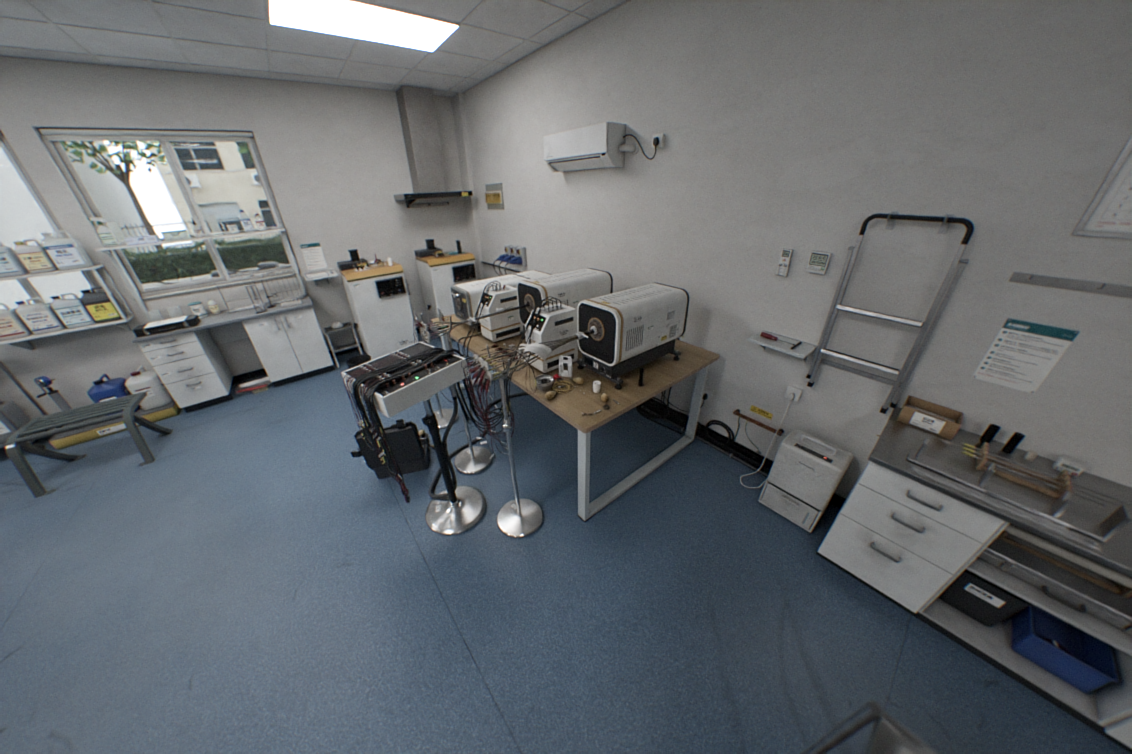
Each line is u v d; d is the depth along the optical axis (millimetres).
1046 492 1162
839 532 1629
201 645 1460
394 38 2459
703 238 2286
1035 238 1186
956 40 1175
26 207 2465
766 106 1739
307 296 3864
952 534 1262
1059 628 1329
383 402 1533
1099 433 1197
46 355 2776
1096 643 1208
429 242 4357
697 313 2519
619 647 1483
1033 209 1168
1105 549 960
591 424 1691
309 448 2743
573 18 2320
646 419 3033
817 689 1303
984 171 1234
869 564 1555
